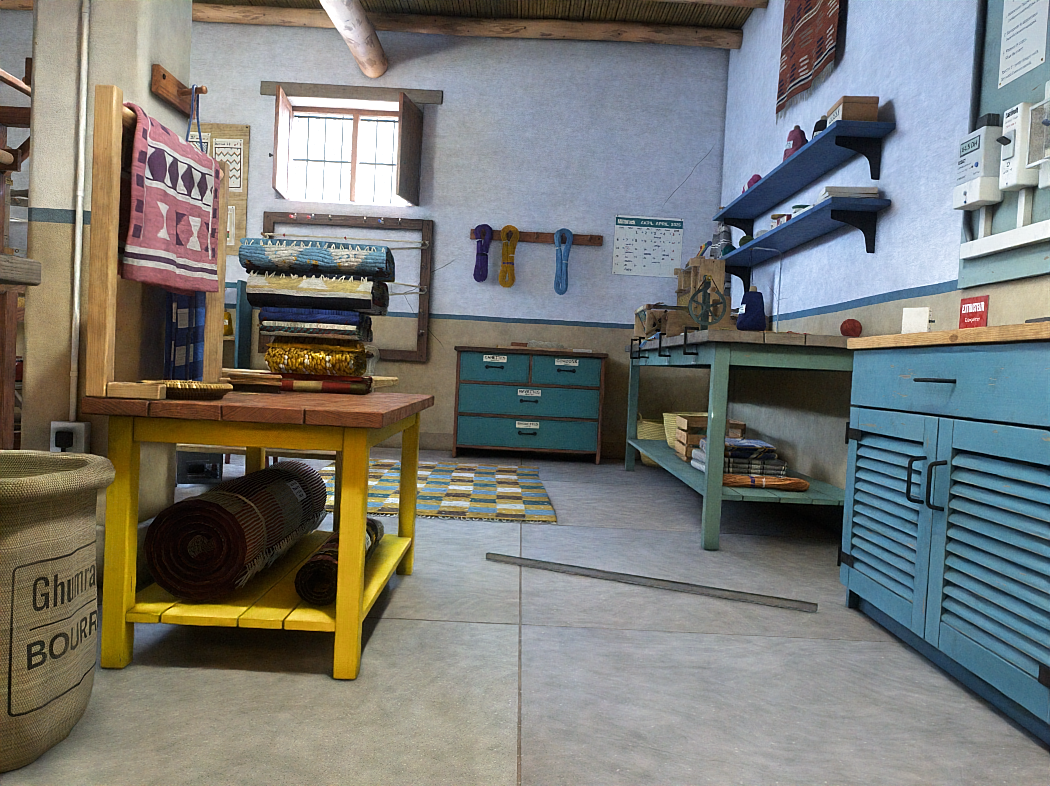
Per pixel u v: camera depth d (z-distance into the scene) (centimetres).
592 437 545.3
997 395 159.2
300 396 198.0
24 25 576.2
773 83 468.7
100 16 208.2
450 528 312.6
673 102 581.4
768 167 470.7
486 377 543.4
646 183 583.3
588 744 138.1
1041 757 141.9
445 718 145.7
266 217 578.3
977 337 165.0
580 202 583.3
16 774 119.6
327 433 159.5
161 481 230.1
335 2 454.0
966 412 170.0
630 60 580.3
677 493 435.1
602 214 583.7
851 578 223.4
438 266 584.2
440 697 154.7
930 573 181.3
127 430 158.4
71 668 129.1
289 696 151.7
